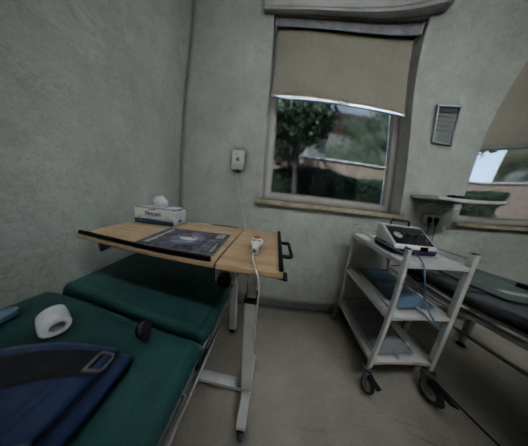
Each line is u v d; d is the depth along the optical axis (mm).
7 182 418
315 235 1373
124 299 484
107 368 262
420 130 1133
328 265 1403
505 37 996
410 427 628
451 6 989
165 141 1143
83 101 557
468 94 1051
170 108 1134
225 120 1296
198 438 548
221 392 743
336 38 1134
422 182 1198
